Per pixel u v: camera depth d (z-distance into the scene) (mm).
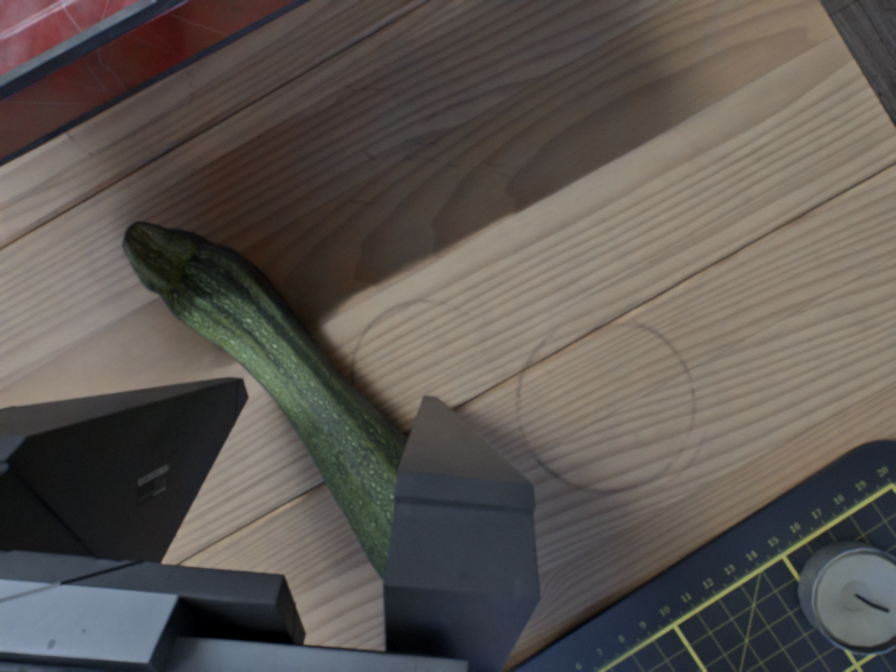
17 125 100
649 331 186
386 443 161
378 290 189
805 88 185
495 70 189
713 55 187
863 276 184
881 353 184
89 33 91
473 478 85
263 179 191
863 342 184
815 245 185
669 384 186
